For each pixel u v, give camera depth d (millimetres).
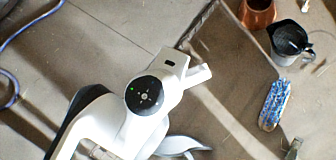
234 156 1250
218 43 1384
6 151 2174
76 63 2307
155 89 706
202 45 1388
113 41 2330
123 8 2397
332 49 1333
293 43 1218
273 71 1329
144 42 2306
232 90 1322
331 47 1336
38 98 2259
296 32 1230
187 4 2360
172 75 820
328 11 1381
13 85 2303
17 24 2438
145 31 2330
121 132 744
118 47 2313
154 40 2304
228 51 1370
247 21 1362
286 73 1322
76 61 2312
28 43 2385
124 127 738
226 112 1300
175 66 841
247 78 1331
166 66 842
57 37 2378
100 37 2348
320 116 1263
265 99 1287
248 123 1280
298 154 1232
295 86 1304
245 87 1321
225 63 1357
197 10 2340
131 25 2353
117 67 2272
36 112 2232
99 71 2275
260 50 1359
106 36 2346
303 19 1381
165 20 2340
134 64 2267
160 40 2300
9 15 2466
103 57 2302
